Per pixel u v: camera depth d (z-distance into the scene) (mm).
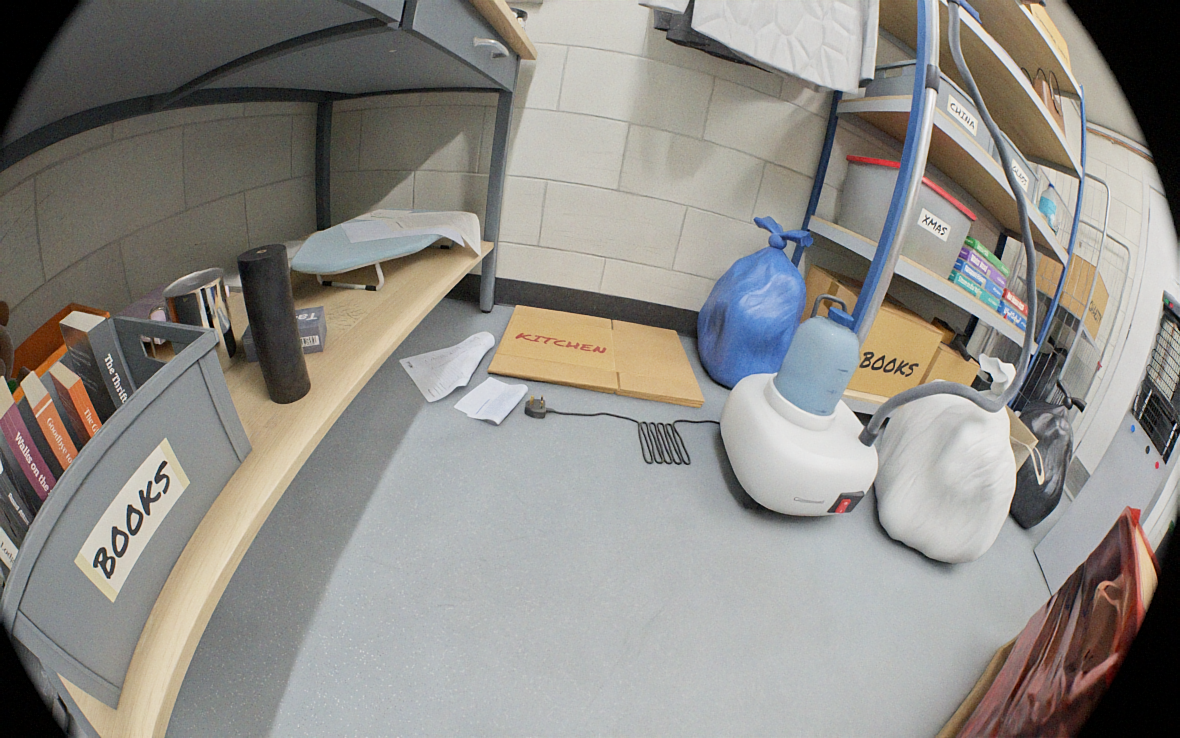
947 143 599
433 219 899
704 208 1112
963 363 867
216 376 263
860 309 795
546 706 363
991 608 406
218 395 267
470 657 405
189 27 115
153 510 172
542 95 952
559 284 1289
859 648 421
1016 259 939
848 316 585
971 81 260
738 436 700
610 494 694
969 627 388
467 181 1109
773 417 655
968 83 269
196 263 639
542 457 750
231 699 229
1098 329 532
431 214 955
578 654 433
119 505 132
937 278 708
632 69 890
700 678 408
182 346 251
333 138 1009
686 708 369
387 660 372
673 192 1094
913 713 278
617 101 951
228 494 271
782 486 593
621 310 1324
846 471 566
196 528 225
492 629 447
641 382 997
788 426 637
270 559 435
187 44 147
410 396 839
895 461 676
